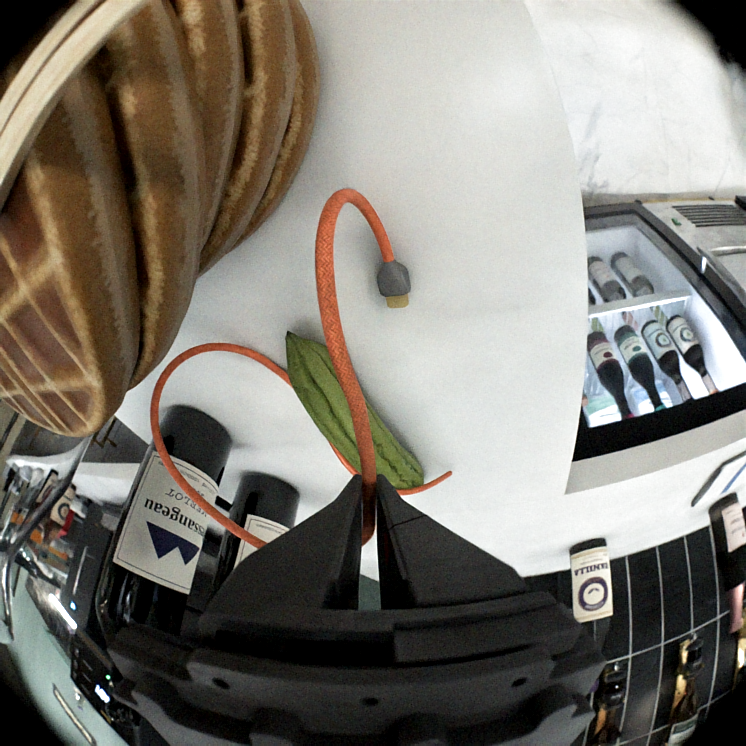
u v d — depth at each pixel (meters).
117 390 0.068
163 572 0.181
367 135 0.111
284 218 0.142
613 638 0.486
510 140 0.104
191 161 0.050
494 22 0.066
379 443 0.216
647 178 0.704
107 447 0.686
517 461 0.274
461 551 0.063
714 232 0.500
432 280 0.159
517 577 0.050
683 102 0.430
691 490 0.328
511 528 0.412
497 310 0.166
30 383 0.067
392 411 0.238
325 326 0.087
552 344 0.177
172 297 0.068
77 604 0.507
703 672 0.224
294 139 0.099
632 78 0.466
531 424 0.233
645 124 0.568
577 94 0.587
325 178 0.126
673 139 0.556
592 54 0.463
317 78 0.086
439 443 0.262
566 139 0.097
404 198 0.130
